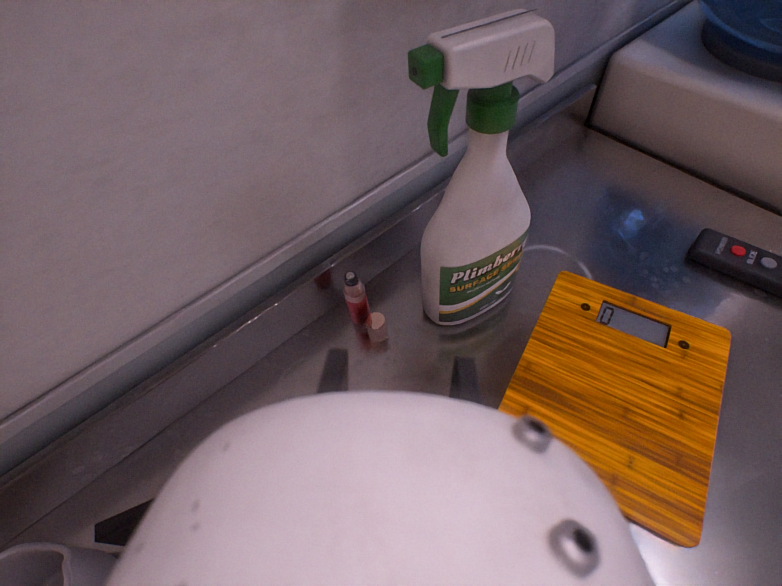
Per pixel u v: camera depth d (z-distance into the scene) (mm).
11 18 188
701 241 454
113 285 295
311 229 389
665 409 355
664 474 326
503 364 402
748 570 301
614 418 353
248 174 314
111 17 210
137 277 303
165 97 247
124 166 254
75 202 248
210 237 324
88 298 288
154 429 375
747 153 501
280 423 58
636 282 448
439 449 53
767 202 515
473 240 335
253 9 251
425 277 382
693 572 302
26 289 258
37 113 213
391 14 316
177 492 55
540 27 237
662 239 480
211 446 60
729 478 335
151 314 330
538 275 461
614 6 521
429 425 56
